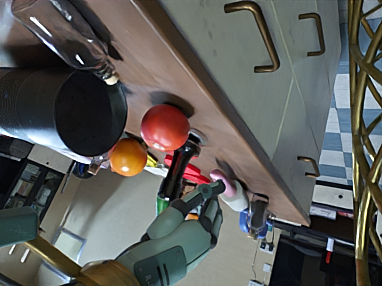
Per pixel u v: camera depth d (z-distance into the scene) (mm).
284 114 528
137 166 532
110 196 4568
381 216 2250
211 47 293
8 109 309
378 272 2282
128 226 4090
